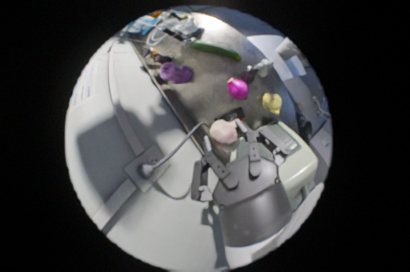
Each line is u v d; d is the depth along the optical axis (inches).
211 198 3.61
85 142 2.37
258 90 9.58
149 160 7.61
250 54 7.04
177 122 13.49
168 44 9.54
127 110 7.36
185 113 14.67
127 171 5.44
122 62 6.65
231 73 9.98
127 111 7.34
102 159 3.80
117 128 5.94
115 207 2.58
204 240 6.29
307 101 16.75
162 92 12.38
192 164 12.35
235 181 3.10
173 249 3.13
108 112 5.20
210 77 11.32
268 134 3.74
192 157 12.95
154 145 8.83
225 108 12.68
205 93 12.71
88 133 2.82
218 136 5.59
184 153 12.07
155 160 8.38
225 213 2.12
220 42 7.51
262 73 7.20
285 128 6.43
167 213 6.28
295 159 3.27
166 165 9.00
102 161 3.74
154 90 11.91
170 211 6.65
